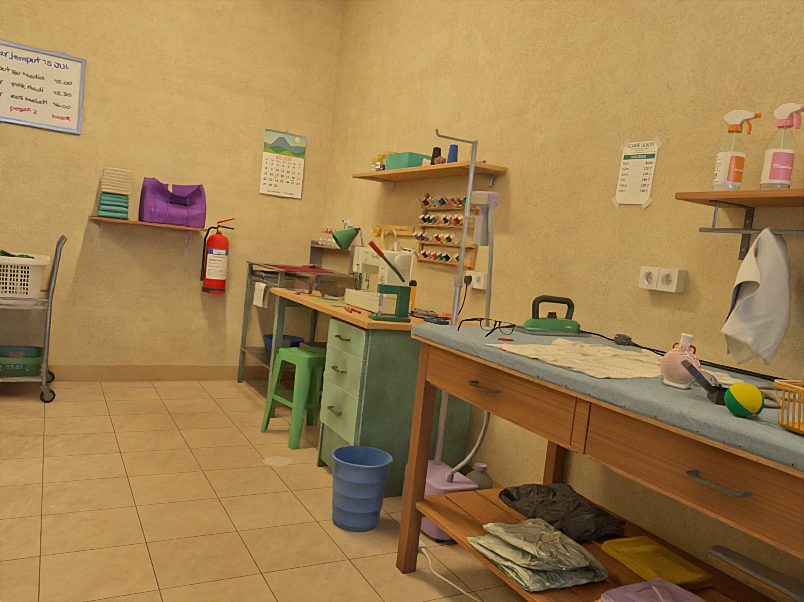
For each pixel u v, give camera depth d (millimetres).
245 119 4365
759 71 1845
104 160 3991
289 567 2070
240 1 4258
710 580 1742
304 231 4662
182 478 2694
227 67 4269
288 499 2596
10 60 3697
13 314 3864
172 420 3464
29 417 3268
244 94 4342
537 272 2616
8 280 3437
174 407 3711
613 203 2285
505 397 1692
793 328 1719
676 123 2076
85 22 3856
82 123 3911
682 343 1409
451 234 3192
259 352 4315
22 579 1856
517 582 1632
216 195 4335
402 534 2120
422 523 2410
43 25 3760
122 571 1947
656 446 1274
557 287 2508
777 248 1620
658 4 2169
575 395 1431
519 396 1643
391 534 2385
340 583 2008
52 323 3967
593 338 2228
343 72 4531
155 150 4121
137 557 2034
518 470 2648
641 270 2114
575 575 1687
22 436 2990
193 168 4244
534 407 1591
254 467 2906
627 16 2284
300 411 3218
